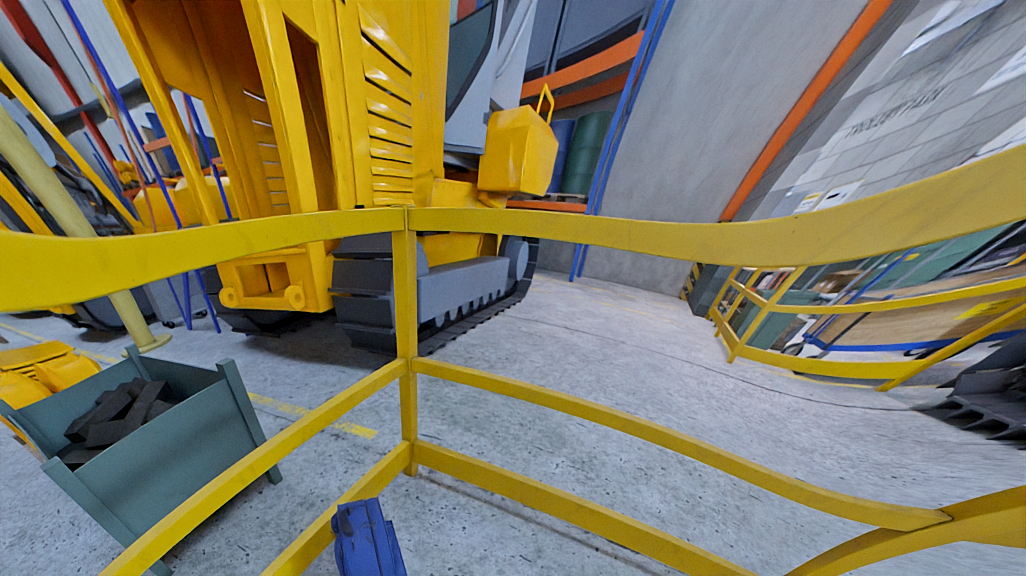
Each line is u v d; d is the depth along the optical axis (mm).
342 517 841
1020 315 2133
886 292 2643
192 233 412
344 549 826
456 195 2722
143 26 1513
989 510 573
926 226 429
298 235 563
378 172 1847
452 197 2691
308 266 1881
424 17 1682
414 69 1721
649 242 556
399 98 2196
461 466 1396
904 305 2204
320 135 2300
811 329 2893
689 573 1098
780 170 3359
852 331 2486
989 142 4397
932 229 429
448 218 727
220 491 711
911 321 2368
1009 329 2302
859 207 433
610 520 1158
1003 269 2485
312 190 1570
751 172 3984
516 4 2164
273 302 2263
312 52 2050
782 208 3384
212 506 708
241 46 1780
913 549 645
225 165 1903
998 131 4739
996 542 599
